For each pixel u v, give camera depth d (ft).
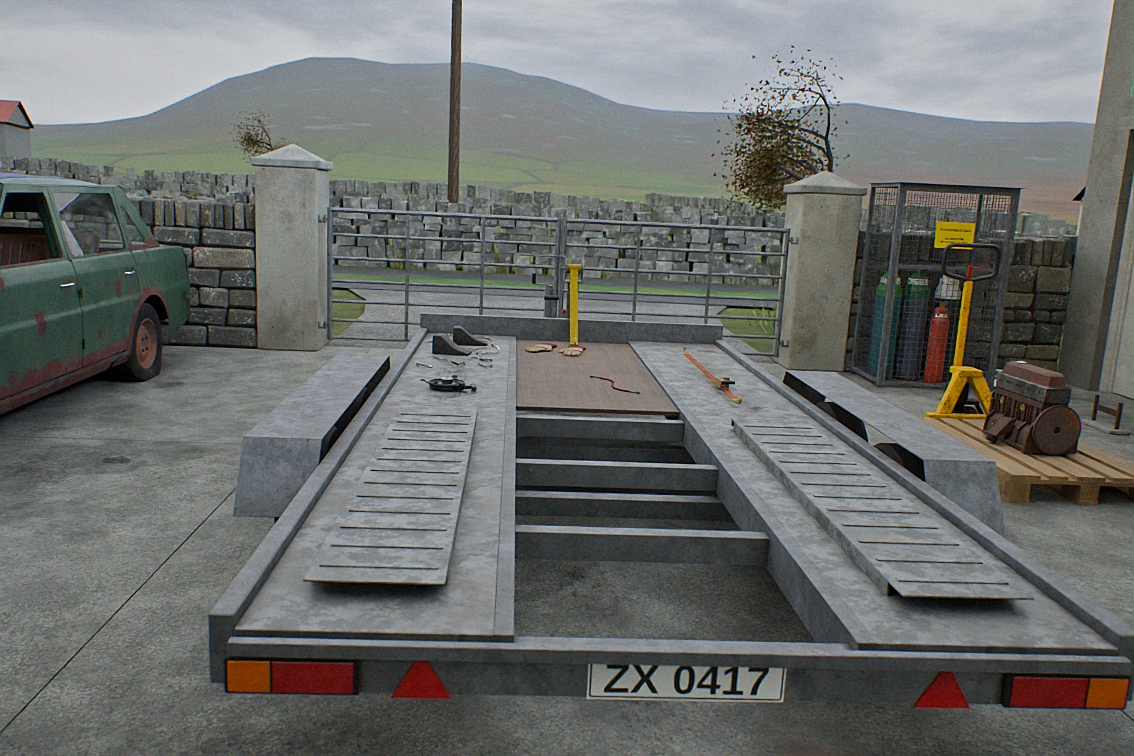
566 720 8.029
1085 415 21.839
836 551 7.792
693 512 11.015
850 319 25.913
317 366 23.301
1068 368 25.972
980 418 18.718
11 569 10.540
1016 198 23.368
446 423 10.926
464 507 8.440
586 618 10.003
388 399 12.645
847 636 6.351
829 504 8.611
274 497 9.126
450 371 14.842
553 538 8.214
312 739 7.576
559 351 17.336
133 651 8.846
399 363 14.783
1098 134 25.021
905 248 23.516
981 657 6.076
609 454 13.217
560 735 7.801
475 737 7.713
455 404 12.539
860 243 25.597
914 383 24.178
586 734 7.834
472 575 6.943
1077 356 25.580
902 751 7.807
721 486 10.243
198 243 24.747
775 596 10.805
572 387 14.241
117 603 9.825
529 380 14.623
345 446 9.887
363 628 6.023
